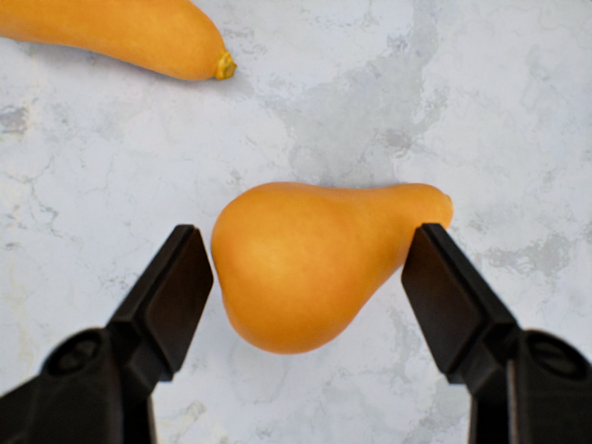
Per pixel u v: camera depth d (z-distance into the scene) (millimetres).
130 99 133
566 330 152
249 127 137
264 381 138
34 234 129
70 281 130
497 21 148
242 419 137
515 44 149
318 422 141
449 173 146
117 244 132
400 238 98
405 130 144
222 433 137
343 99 141
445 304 71
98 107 131
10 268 128
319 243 76
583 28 153
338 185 141
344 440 142
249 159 137
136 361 59
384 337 144
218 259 85
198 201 135
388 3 143
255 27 138
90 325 131
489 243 148
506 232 149
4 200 128
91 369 51
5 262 128
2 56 128
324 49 141
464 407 147
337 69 141
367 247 86
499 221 149
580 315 153
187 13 105
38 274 129
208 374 136
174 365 73
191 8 107
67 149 130
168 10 102
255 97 138
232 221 83
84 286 131
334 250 77
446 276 70
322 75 141
